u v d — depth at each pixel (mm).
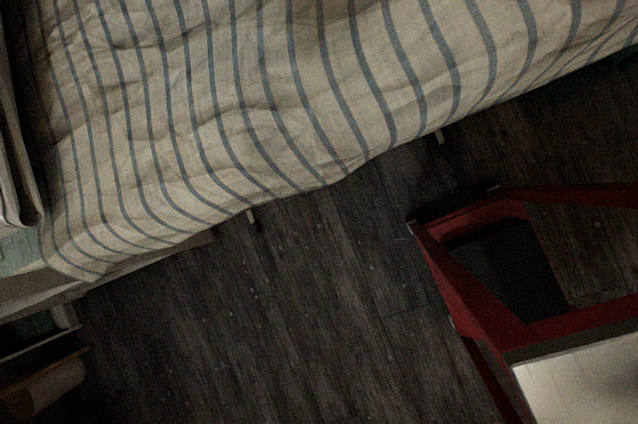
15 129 221
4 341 1408
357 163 235
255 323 1199
